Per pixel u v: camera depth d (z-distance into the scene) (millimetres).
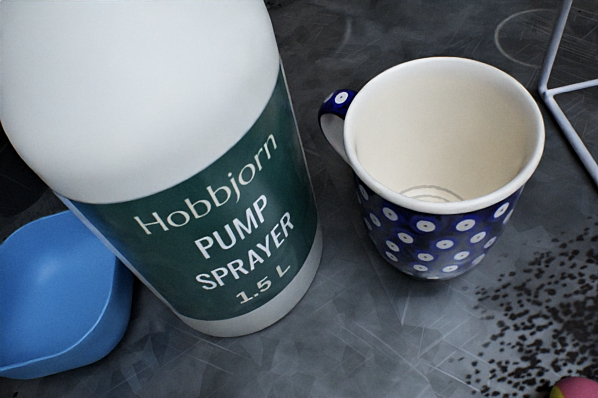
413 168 269
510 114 202
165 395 245
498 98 206
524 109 190
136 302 285
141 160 138
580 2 364
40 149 138
